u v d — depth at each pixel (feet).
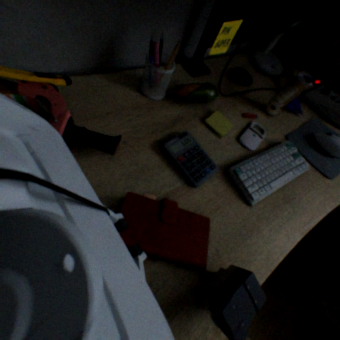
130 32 1.752
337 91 3.405
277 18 1.380
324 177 2.104
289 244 1.581
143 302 0.328
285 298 3.900
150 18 1.760
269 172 1.795
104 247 0.325
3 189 0.214
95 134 1.319
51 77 1.304
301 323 3.810
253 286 1.093
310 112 2.646
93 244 0.305
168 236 1.222
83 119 1.513
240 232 1.490
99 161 1.393
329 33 3.341
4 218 0.219
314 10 1.611
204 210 1.479
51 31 1.487
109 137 1.342
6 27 1.417
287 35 3.460
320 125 2.534
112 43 1.741
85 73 1.834
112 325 0.260
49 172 0.325
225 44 1.237
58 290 0.198
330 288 3.982
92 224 0.337
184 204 1.448
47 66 1.633
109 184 1.338
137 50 1.932
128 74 1.909
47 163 0.337
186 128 1.825
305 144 2.270
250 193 1.615
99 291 0.205
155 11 1.743
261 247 1.488
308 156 2.180
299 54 3.576
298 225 1.701
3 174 0.196
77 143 1.405
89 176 1.321
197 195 1.521
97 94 1.671
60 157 0.389
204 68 2.324
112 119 1.601
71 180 0.369
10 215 0.219
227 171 1.709
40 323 0.196
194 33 2.169
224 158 1.799
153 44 1.606
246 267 1.377
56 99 1.282
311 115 2.618
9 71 1.211
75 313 0.192
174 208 1.306
